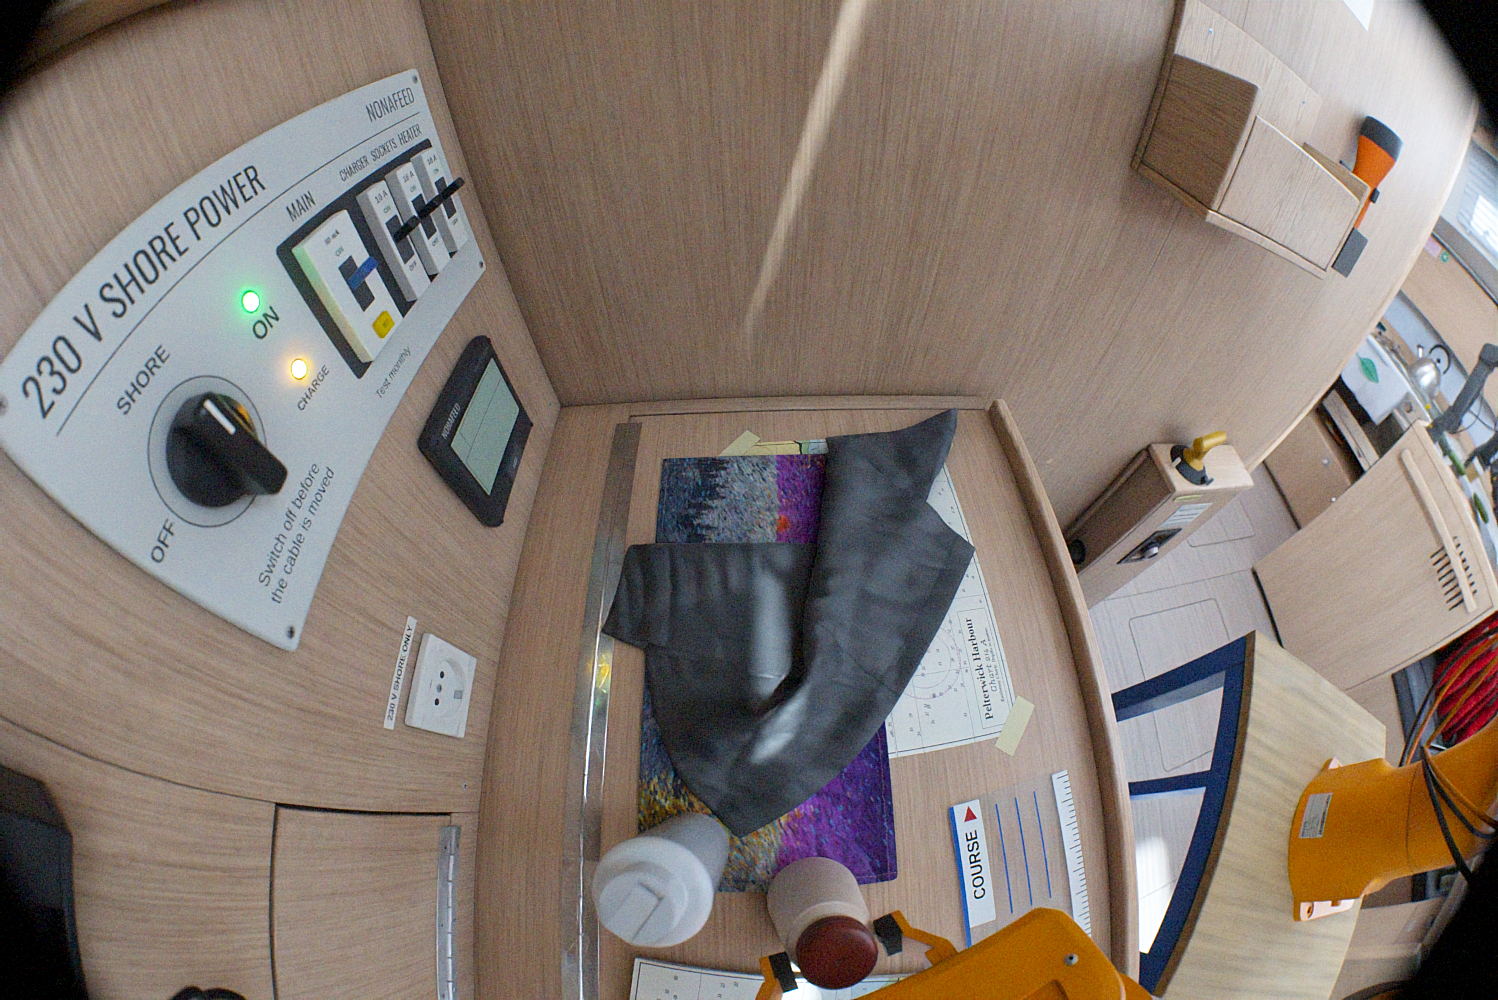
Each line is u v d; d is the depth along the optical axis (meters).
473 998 0.172
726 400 0.494
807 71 0.236
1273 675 0.258
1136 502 0.593
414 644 0.236
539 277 0.368
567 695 0.322
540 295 0.383
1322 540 0.782
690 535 0.400
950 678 0.318
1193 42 0.138
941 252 0.350
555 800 0.275
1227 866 0.171
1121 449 0.568
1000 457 0.438
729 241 0.349
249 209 0.103
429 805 0.215
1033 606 0.345
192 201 0.075
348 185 0.156
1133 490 0.600
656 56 0.226
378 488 0.217
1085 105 0.221
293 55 0.095
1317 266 0.183
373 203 0.170
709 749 0.289
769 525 0.403
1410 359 0.588
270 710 0.124
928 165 0.287
